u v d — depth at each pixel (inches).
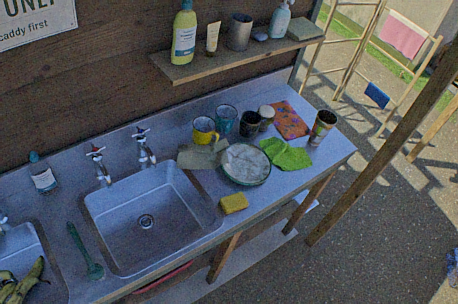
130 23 34.98
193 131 49.27
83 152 44.75
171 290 70.11
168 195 51.12
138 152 46.57
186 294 69.77
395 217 85.62
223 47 41.53
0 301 35.32
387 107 118.13
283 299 70.25
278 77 58.61
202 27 40.88
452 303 68.92
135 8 33.48
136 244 45.64
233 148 49.52
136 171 46.43
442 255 78.25
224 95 53.52
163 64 38.14
